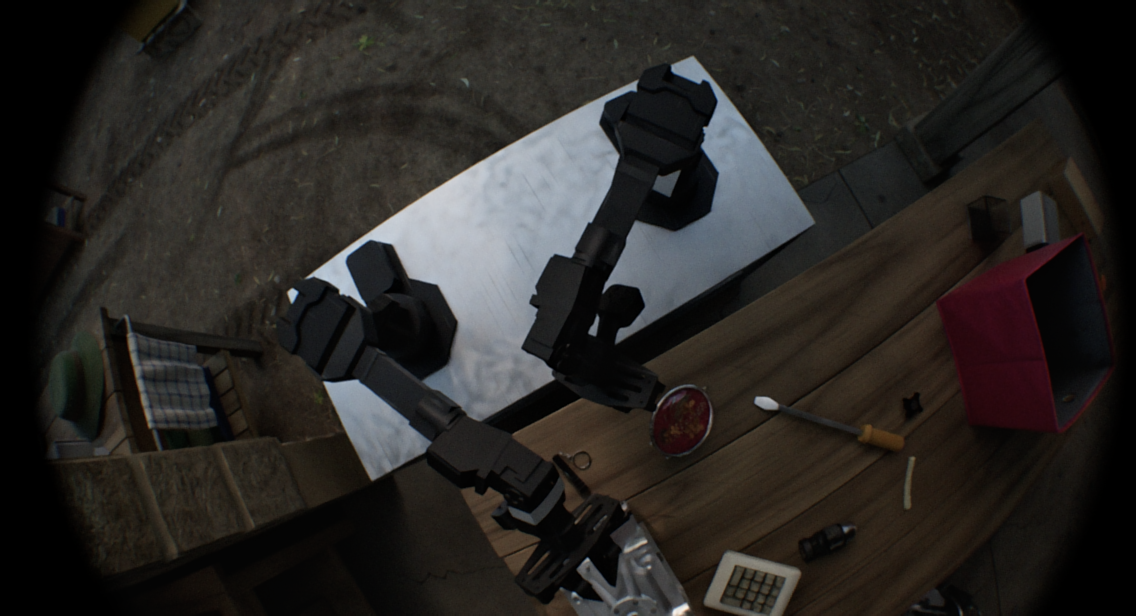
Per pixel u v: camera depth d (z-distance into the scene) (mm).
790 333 822
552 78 1759
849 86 1689
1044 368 515
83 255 1894
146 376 930
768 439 804
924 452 778
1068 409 531
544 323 535
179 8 1742
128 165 1922
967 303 702
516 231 1003
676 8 1768
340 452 1377
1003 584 1394
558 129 1023
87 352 824
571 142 1018
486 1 1827
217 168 1838
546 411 1627
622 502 744
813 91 1696
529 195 1010
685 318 1632
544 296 549
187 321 1762
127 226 1867
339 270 1021
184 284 1782
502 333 983
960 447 771
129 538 487
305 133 1812
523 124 1744
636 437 820
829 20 1731
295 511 1017
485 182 1020
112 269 1849
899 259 821
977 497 753
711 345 828
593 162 1010
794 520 785
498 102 1763
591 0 1796
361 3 1882
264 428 1684
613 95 1025
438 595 1576
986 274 769
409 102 1789
